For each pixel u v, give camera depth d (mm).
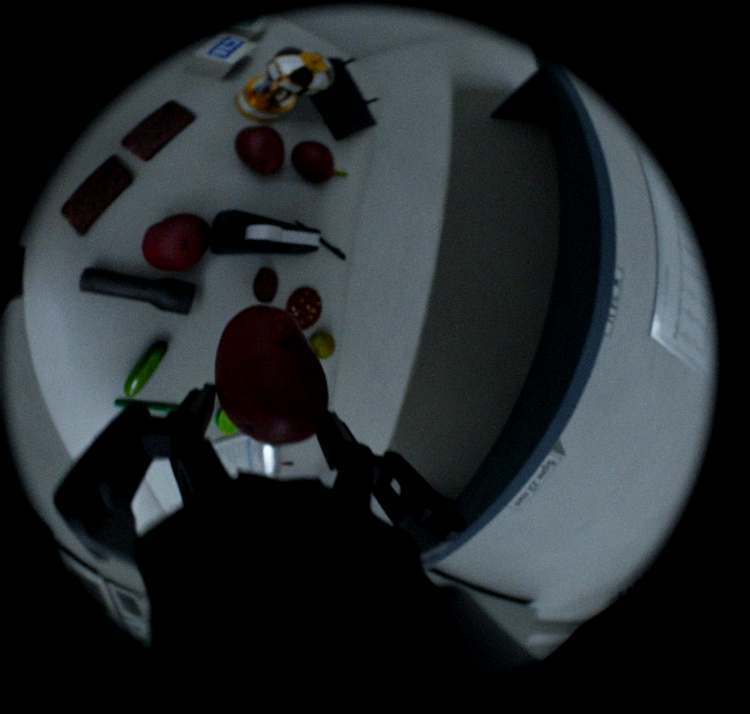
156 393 222
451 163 275
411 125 282
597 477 194
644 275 103
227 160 176
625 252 122
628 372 158
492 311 315
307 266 378
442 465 425
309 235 288
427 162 302
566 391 124
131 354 179
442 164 286
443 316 372
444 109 221
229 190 206
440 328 381
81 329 105
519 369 301
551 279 236
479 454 367
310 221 340
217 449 334
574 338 130
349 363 538
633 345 147
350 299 497
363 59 216
